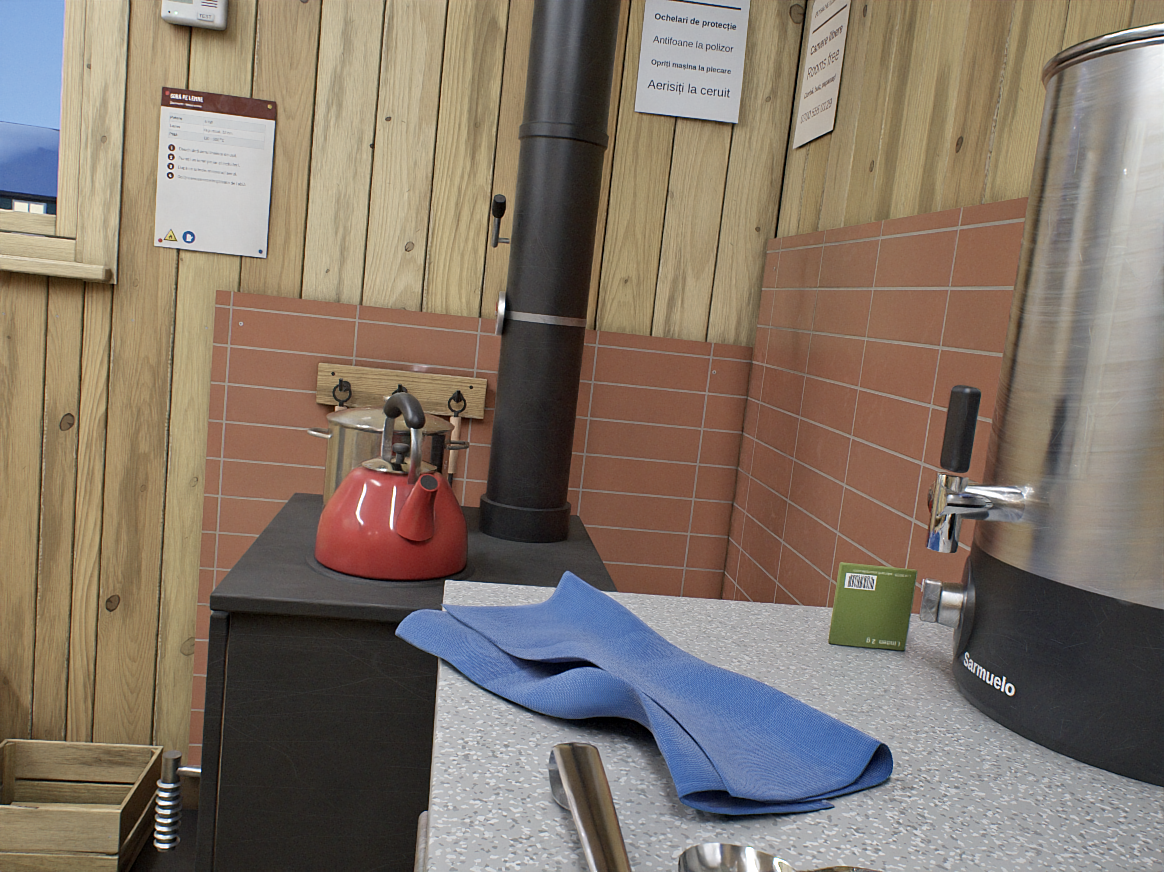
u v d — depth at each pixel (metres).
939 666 0.695
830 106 1.813
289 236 1.966
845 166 1.725
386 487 1.252
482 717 0.530
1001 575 0.601
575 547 1.527
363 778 1.204
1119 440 0.537
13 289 1.920
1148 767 0.534
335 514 1.260
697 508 2.118
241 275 1.968
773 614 0.776
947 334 1.259
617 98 2.001
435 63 1.951
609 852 0.377
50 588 2.009
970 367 1.195
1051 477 0.569
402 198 1.980
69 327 1.942
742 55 2.010
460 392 2.002
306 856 1.210
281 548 1.344
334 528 1.252
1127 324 0.534
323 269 1.982
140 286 1.947
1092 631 0.548
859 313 1.543
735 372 2.085
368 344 1.989
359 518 1.240
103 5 1.861
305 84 1.929
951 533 0.582
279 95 1.926
